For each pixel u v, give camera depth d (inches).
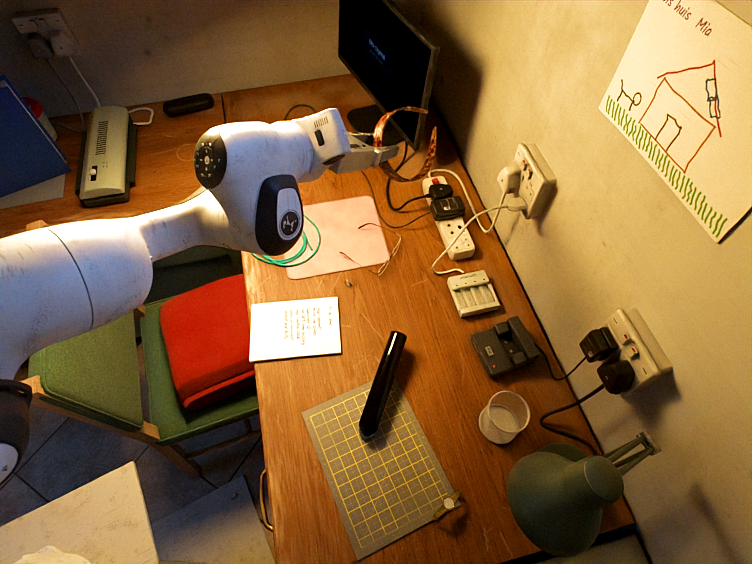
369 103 61.35
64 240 17.14
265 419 39.51
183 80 60.42
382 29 47.56
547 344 43.21
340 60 63.35
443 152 56.54
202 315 51.70
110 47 55.00
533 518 23.02
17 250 16.16
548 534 22.70
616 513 35.81
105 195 50.57
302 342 42.92
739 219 22.43
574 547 22.73
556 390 40.90
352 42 54.48
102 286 17.53
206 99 59.47
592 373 37.99
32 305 15.90
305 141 25.36
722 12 21.31
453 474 37.24
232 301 52.75
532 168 38.01
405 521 35.37
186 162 55.54
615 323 31.40
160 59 57.51
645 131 27.13
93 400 38.93
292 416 39.64
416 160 55.82
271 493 36.48
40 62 54.56
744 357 23.86
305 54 61.45
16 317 15.64
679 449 29.88
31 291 15.86
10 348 16.03
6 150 49.15
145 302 65.71
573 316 39.06
